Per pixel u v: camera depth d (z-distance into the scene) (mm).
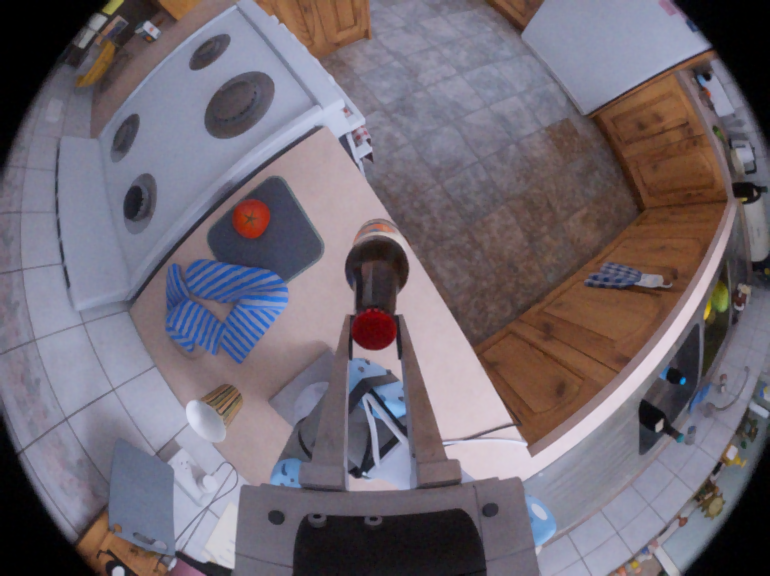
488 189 1286
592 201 1291
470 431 498
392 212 1299
